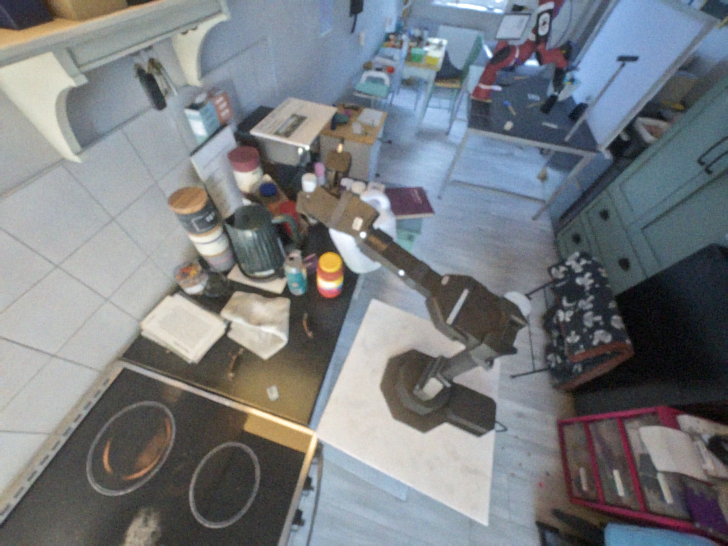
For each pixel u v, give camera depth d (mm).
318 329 853
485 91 2312
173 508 581
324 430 661
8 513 558
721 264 1053
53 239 548
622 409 1274
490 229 2460
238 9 869
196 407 695
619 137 1918
